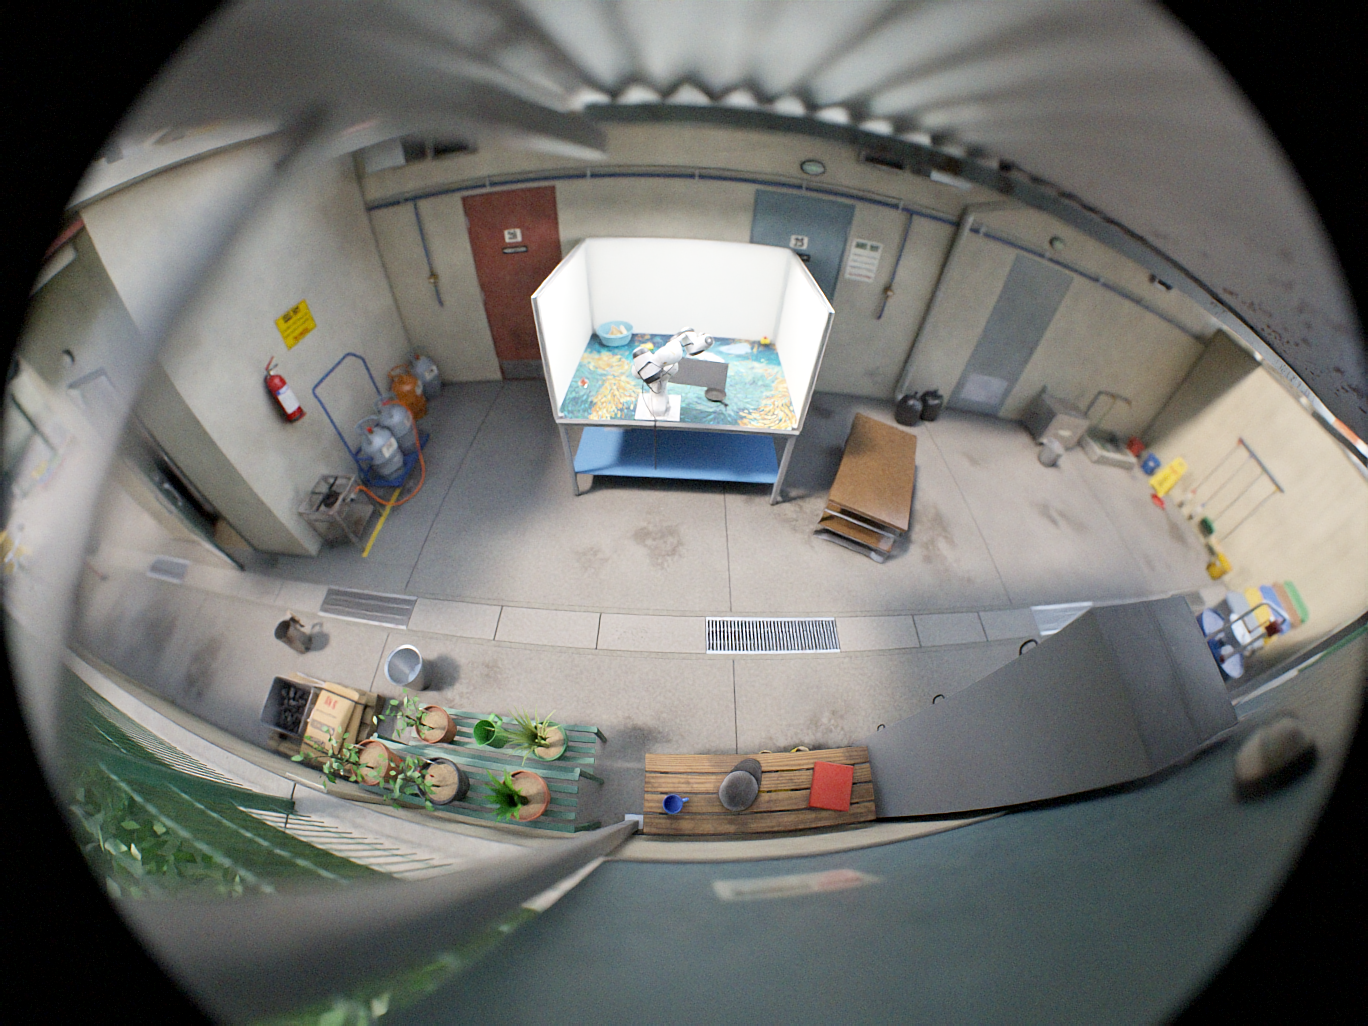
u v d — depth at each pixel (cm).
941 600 284.5
